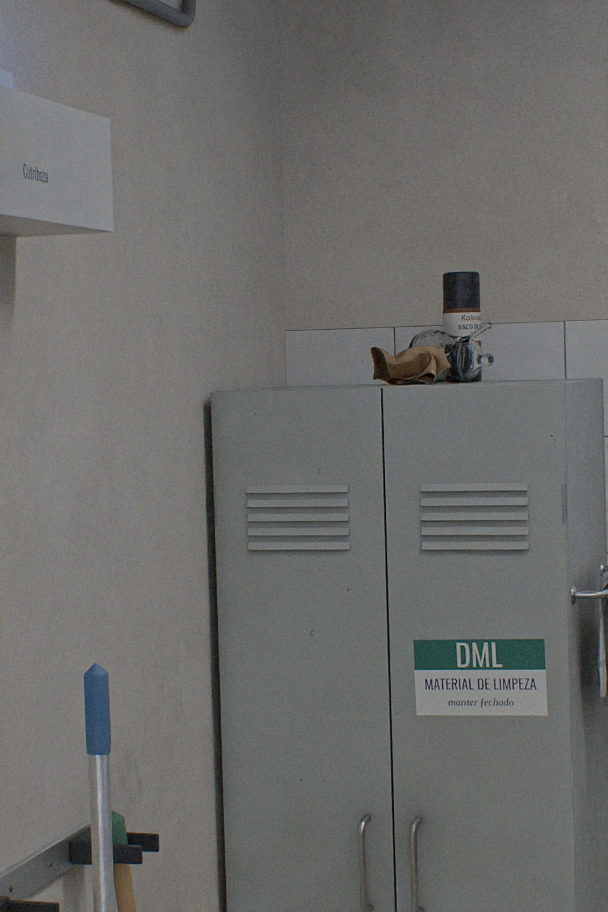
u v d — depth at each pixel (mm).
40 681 2330
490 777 2816
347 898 2890
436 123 3261
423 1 3256
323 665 2881
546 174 3212
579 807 2852
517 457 2779
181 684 2813
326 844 2895
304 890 2909
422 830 2850
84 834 2405
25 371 2301
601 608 2874
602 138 3182
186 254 2861
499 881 2821
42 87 2362
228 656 2924
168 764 2755
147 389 2696
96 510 2509
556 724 2783
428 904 2854
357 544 2855
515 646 2794
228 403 2902
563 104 3197
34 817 2307
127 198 2632
